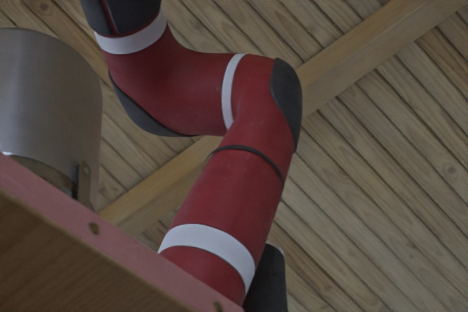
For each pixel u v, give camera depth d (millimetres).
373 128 3126
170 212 3357
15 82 972
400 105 3080
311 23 3000
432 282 3347
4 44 1002
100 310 862
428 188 3194
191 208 1427
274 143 1500
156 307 862
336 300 3428
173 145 3244
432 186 3189
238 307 909
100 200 3372
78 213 826
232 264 1384
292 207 3289
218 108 1583
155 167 3288
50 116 963
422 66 3014
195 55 1620
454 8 2835
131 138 3255
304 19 2998
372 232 3294
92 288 846
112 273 836
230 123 1588
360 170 3196
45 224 802
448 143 3115
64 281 841
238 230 1407
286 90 1556
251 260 1412
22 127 941
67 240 813
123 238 848
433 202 3216
